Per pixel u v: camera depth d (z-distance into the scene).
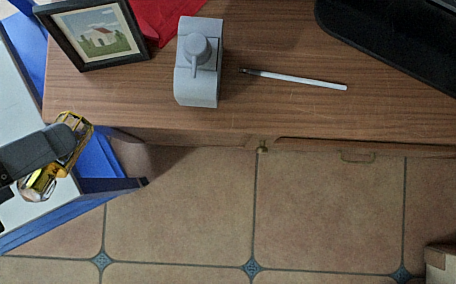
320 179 1.271
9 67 0.696
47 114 0.657
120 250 1.260
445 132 0.656
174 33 0.662
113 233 1.263
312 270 1.259
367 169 1.273
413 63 0.645
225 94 0.659
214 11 0.666
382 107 0.658
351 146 0.978
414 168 1.273
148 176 1.272
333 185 1.270
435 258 1.186
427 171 1.273
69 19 0.547
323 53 0.662
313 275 1.256
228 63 0.661
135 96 0.659
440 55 0.646
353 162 1.059
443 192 1.269
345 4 0.650
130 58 0.648
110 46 0.619
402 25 0.648
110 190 0.866
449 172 1.272
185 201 1.268
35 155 0.343
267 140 0.889
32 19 1.071
